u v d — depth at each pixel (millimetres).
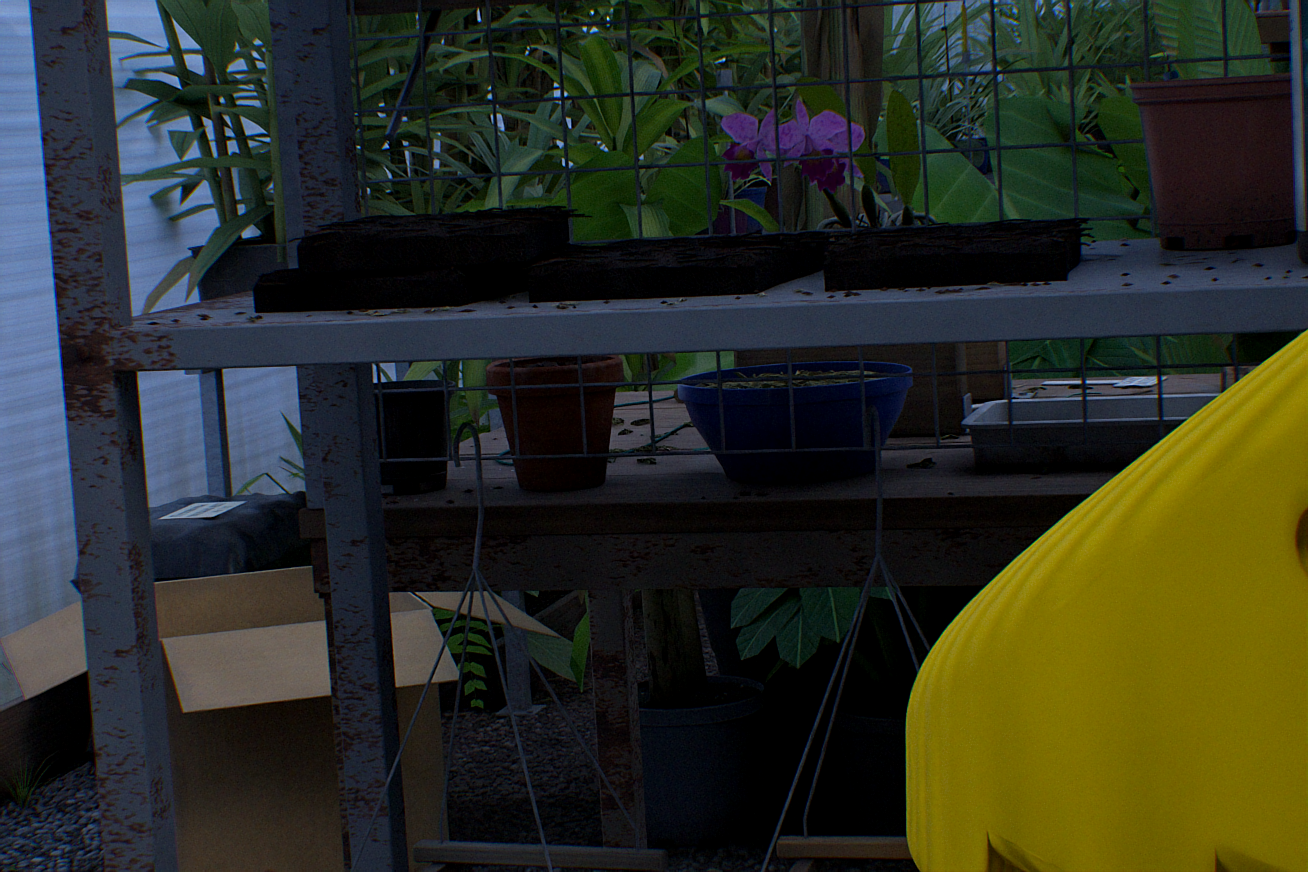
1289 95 1664
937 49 11014
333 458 1964
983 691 65
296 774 4135
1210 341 3649
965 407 2235
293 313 1631
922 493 1950
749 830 4367
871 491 1973
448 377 5950
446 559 2036
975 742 65
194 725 4086
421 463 2096
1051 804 62
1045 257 1524
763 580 1976
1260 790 54
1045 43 13021
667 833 4310
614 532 1996
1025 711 63
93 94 1580
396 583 2049
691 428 2391
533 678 5555
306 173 1940
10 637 4465
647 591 4254
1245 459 54
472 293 1624
